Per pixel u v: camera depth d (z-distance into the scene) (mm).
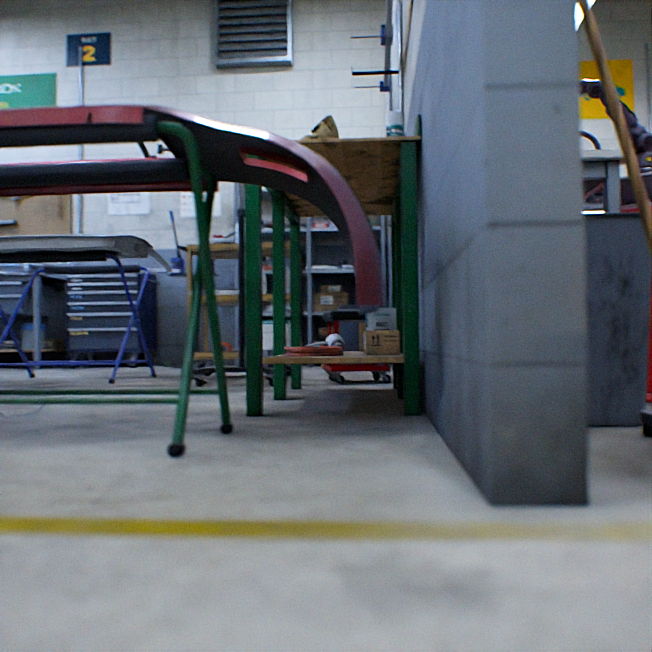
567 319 922
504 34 937
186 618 561
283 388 2683
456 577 653
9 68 6864
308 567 688
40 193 1889
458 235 1233
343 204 1431
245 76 6677
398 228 2664
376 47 6586
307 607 583
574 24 930
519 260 929
